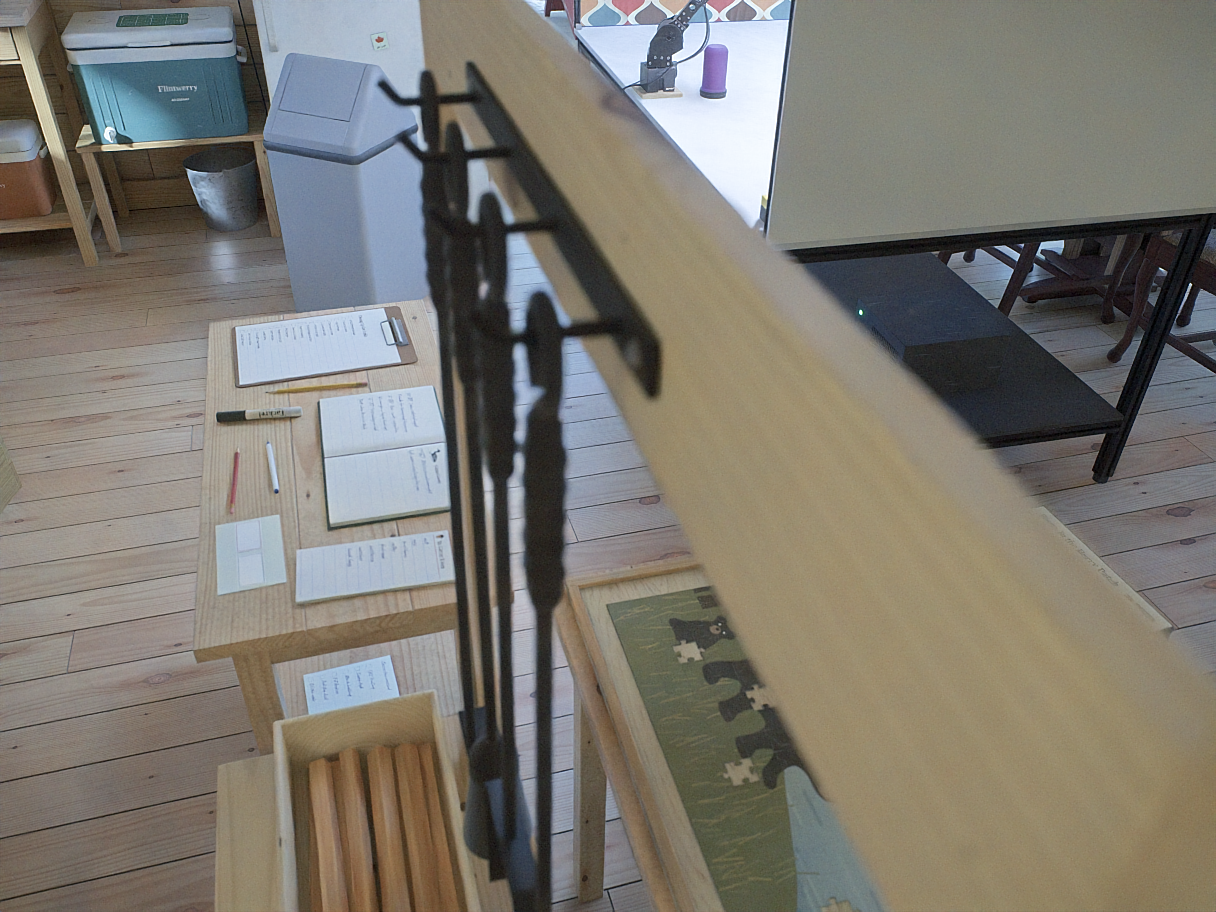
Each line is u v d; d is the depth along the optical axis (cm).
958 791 20.0
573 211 43.0
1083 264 378.8
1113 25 201.0
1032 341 302.9
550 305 34.9
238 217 408.6
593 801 163.1
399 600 133.0
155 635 230.0
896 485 20.6
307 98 311.0
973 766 19.4
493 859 79.9
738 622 30.9
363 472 153.7
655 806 111.3
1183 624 240.1
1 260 384.9
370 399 170.2
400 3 343.6
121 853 185.9
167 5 386.6
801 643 26.5
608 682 125.6
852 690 24.0
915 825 22.0
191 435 294.5
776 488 26.5
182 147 417.5
